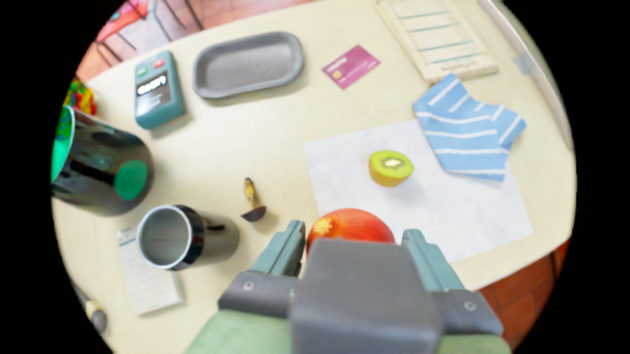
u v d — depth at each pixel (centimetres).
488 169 28.8
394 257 6.4
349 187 31.5
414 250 12.8
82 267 30.2
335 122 34.1
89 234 31.5
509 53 36.5
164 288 28.0
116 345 27.1
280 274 10.7
